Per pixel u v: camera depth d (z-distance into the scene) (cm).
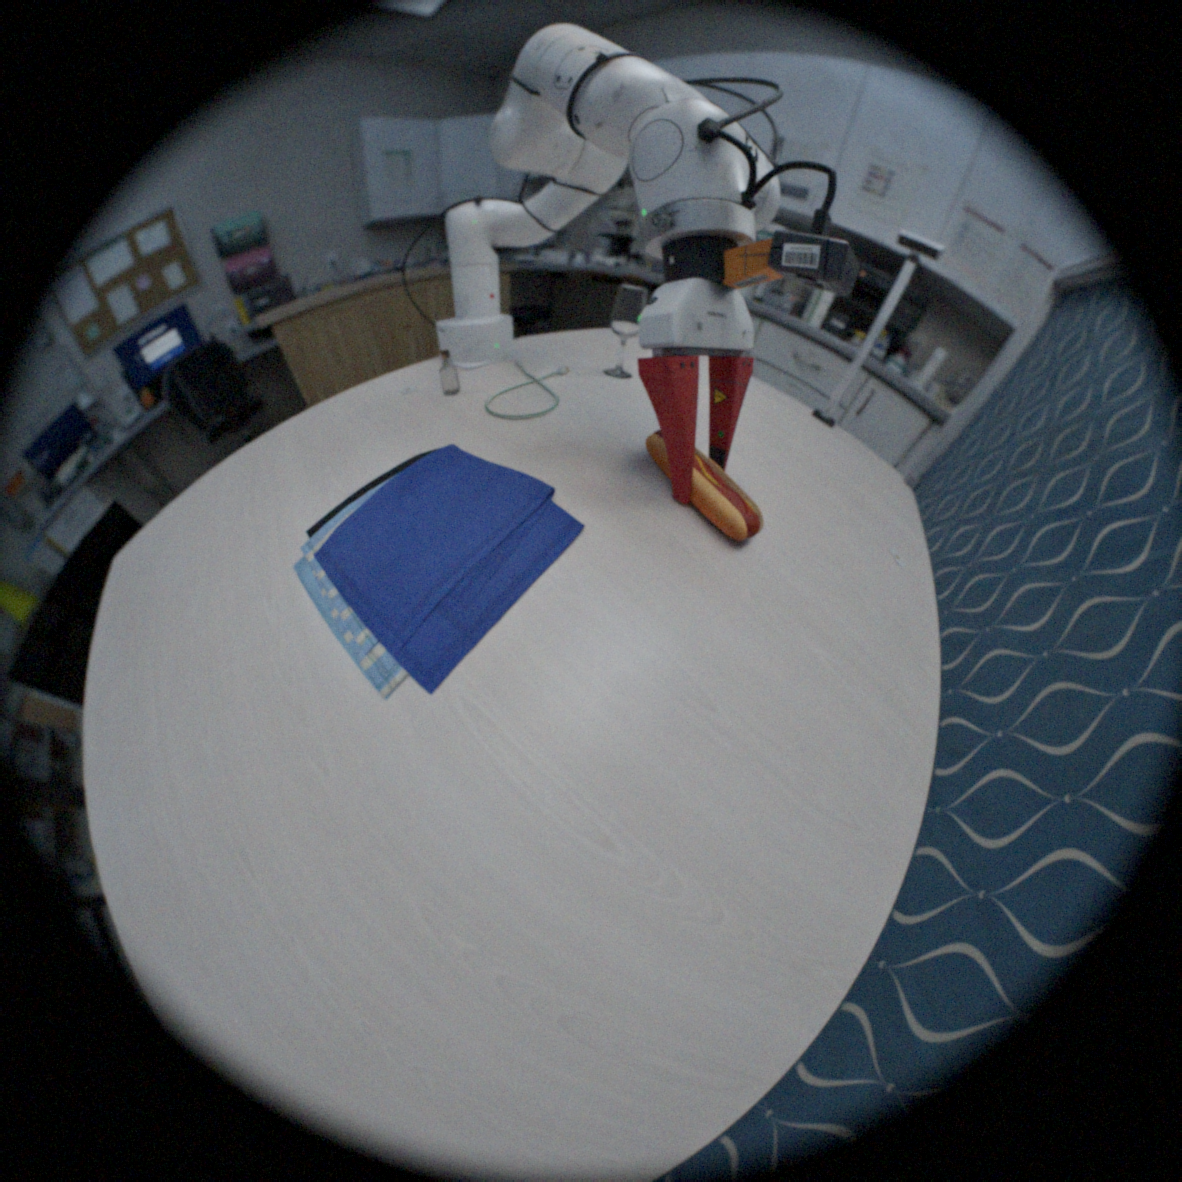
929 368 48.0
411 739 12.7
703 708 15.4
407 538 17.6
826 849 10.5
